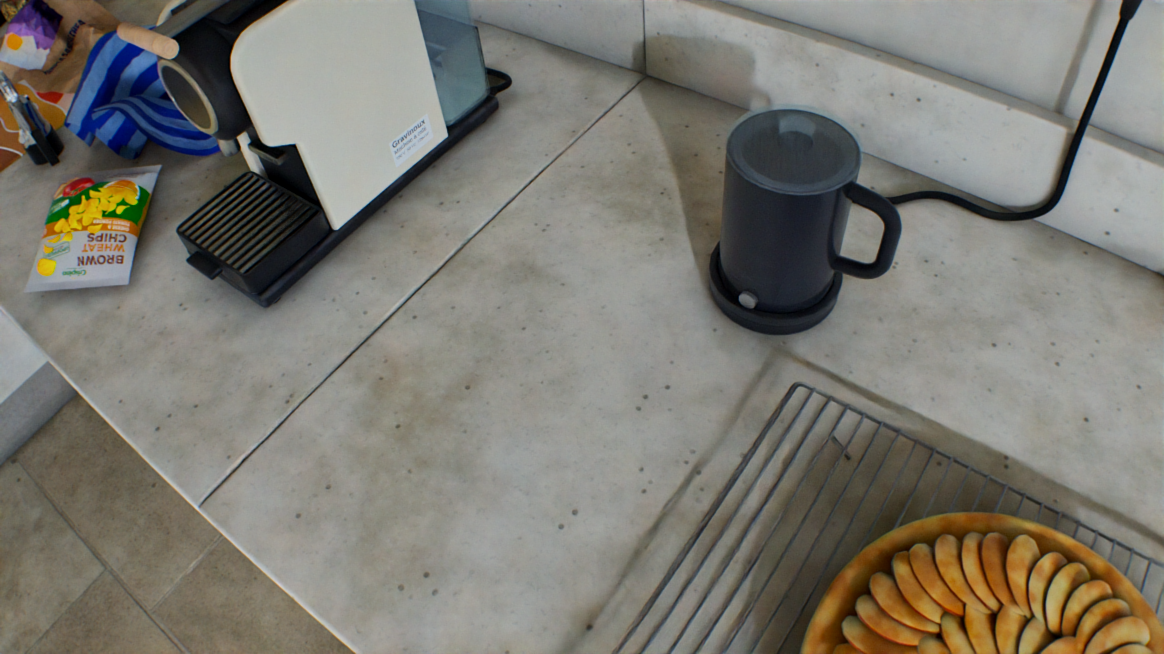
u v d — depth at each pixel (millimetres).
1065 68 567
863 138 712
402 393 597
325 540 526
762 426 554
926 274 628
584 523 520
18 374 1633
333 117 621
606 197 712
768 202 503
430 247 691
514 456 556
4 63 949
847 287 626
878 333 595
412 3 635
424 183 746
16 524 1569
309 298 666
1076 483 503
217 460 572
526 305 641
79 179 725
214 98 544
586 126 779
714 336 607
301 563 517
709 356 595
